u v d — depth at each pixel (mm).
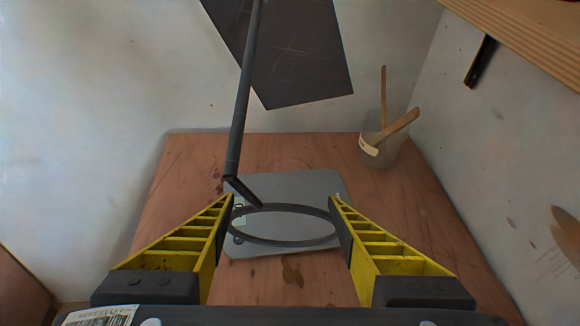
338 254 476
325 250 480
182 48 605
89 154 759
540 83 398
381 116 621
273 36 292
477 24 233
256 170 605
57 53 591
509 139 448
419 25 615
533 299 412
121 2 542
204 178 581
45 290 1149
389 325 89
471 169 529
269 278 441
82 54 596
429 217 541
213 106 699
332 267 459
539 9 213
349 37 620
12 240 957
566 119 365
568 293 365
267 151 649
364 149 610
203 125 731
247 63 204
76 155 758
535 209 408
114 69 622
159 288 103
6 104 652
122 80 639
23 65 601
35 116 677
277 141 676
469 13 241
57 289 1177
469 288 447
